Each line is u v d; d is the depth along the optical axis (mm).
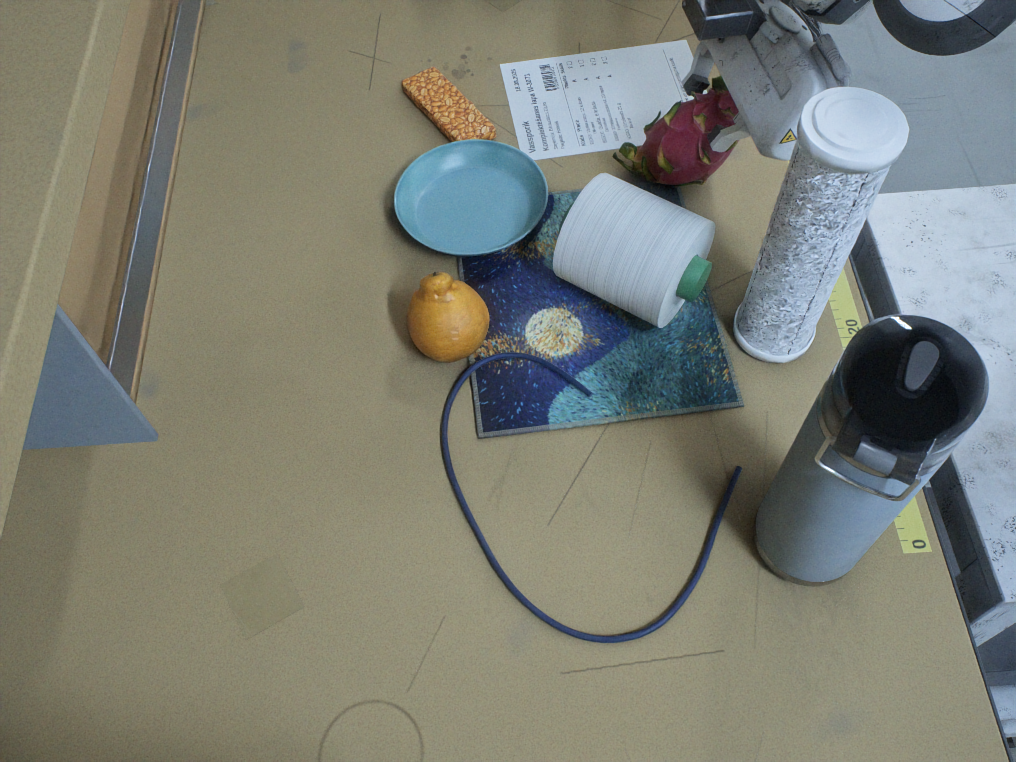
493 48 1011
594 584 695
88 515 735
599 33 1020
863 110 597
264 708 654
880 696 648
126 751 641
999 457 732
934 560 698
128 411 487
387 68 998
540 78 984
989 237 847
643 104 960
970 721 638
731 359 795
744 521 718
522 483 740
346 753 637
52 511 737
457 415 773
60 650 679
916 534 709
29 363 286
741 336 790
